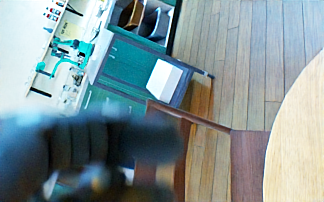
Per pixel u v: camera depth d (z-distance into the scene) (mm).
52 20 2786
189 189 1502
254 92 1336
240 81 1461
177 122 1894
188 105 1848
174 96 1729
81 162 76
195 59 2005
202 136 1578
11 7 2712
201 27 2117
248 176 761
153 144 78
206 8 2162
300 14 1261
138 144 79
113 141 82
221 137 1428
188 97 1888
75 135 76
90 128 80
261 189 708
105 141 80
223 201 1250
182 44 2313
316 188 385
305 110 446
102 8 2743
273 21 1407
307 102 448
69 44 1804
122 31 2332
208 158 1457
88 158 77
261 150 755
